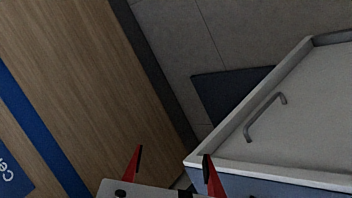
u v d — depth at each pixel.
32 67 1.296
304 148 0.681
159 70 1.580
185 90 1.556
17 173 1.291
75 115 1.384
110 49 1.435
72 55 1.363
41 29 1.303
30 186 1.316
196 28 1.310
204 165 0.272
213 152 0.828
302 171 0.601
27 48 1.284
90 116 1.414
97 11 1.399
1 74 1.244
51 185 1.358
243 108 0.862
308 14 1.006
